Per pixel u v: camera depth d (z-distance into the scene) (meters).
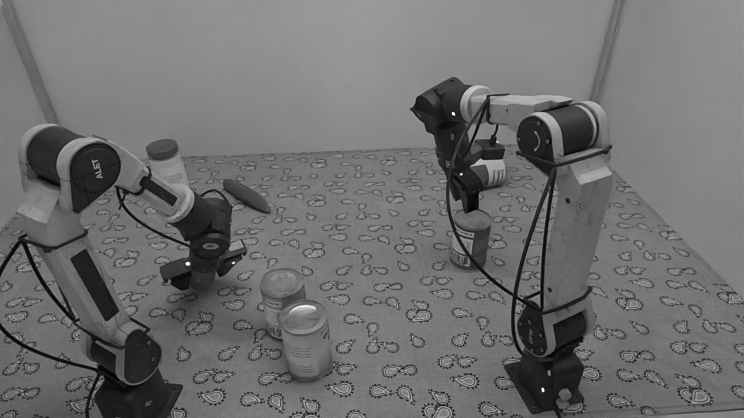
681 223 1.077
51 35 1.223
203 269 0.838
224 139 1.408
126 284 0.970
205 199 0.726
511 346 0.830
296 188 1.273
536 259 1.022
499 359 0.807
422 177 1.314
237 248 0.896
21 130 1.219
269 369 0.795
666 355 0.810
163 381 0.734
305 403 0.742
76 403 0.746
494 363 0.801
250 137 1.410
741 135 0.903
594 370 0.787
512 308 0.547
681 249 1.045
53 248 0.525
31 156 0.526
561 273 0.628
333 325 0.874
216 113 1.363
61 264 0.542
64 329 0.872
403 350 0.825
